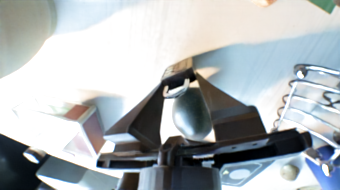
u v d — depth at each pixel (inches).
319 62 5.93
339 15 4.63
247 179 12.07
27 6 3.83
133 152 3.95
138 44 6.66
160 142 5.19
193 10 5.55
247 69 6.73
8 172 42.75
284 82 6.83
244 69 6.75
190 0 5.34
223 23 5.70
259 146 2.79
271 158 2.80
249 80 7.05
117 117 9.79
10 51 3.76
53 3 5.60
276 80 6.83
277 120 8.12
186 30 6.06
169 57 6.88
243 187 14.32
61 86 8.80
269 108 7.88
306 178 12.46
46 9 5.01
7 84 9.51
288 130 2.97
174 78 5.43
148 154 3.47
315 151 7.61
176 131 9.87
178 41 6.38
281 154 2.70
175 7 5.56
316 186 13.06
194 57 6.73
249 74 6.86
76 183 27.75
